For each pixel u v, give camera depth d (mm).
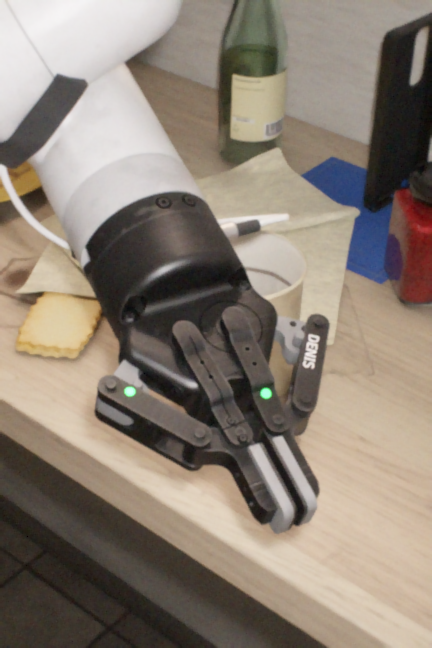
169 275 522
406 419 741
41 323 799
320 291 860
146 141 568
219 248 536
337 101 1077
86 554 1861
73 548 1870
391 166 966
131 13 526
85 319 805
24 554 1937
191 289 539
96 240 545
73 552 1873
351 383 771
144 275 522
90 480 720
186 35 1168
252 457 496
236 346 521
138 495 689
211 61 1162
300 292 718
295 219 927
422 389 767
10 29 518
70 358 783
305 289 862
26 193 977
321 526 660
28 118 549
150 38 547
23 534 1969
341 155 1051
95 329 815
